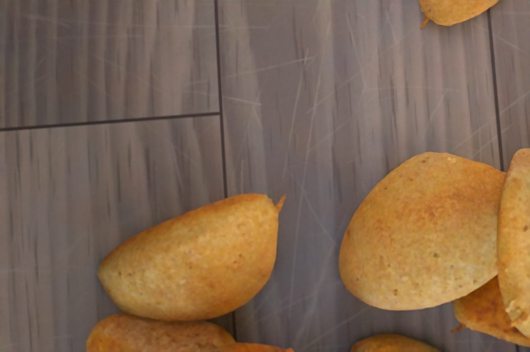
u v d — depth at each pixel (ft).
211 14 1.929
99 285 1.856
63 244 1.866
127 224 1.872
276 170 1.888
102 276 1.693
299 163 1.890
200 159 1.890
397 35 1.924
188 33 1.924
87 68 1.914
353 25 1.927
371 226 1.694
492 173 1.726
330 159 1.891
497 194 1.684
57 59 1.916
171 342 1.659
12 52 1.918
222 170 1.888
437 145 1.895
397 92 1.909
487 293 1.709
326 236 1.871
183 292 1.634
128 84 1.910
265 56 1.918
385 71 1.915
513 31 1.926
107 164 1.888
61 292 1.854
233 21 1.927
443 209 1.655
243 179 1.885
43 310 1.849
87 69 1.914
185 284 1.626
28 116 1.900
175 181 1.884
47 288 1.855
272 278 1.860
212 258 1.621
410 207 1.670
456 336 1.846
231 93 1.908
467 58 1.918
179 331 1.690
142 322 1.689
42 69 1.913
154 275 1.620
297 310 1.852
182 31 1.924
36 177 1.884
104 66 1.915
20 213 1.874
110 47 1.920
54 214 1.874
